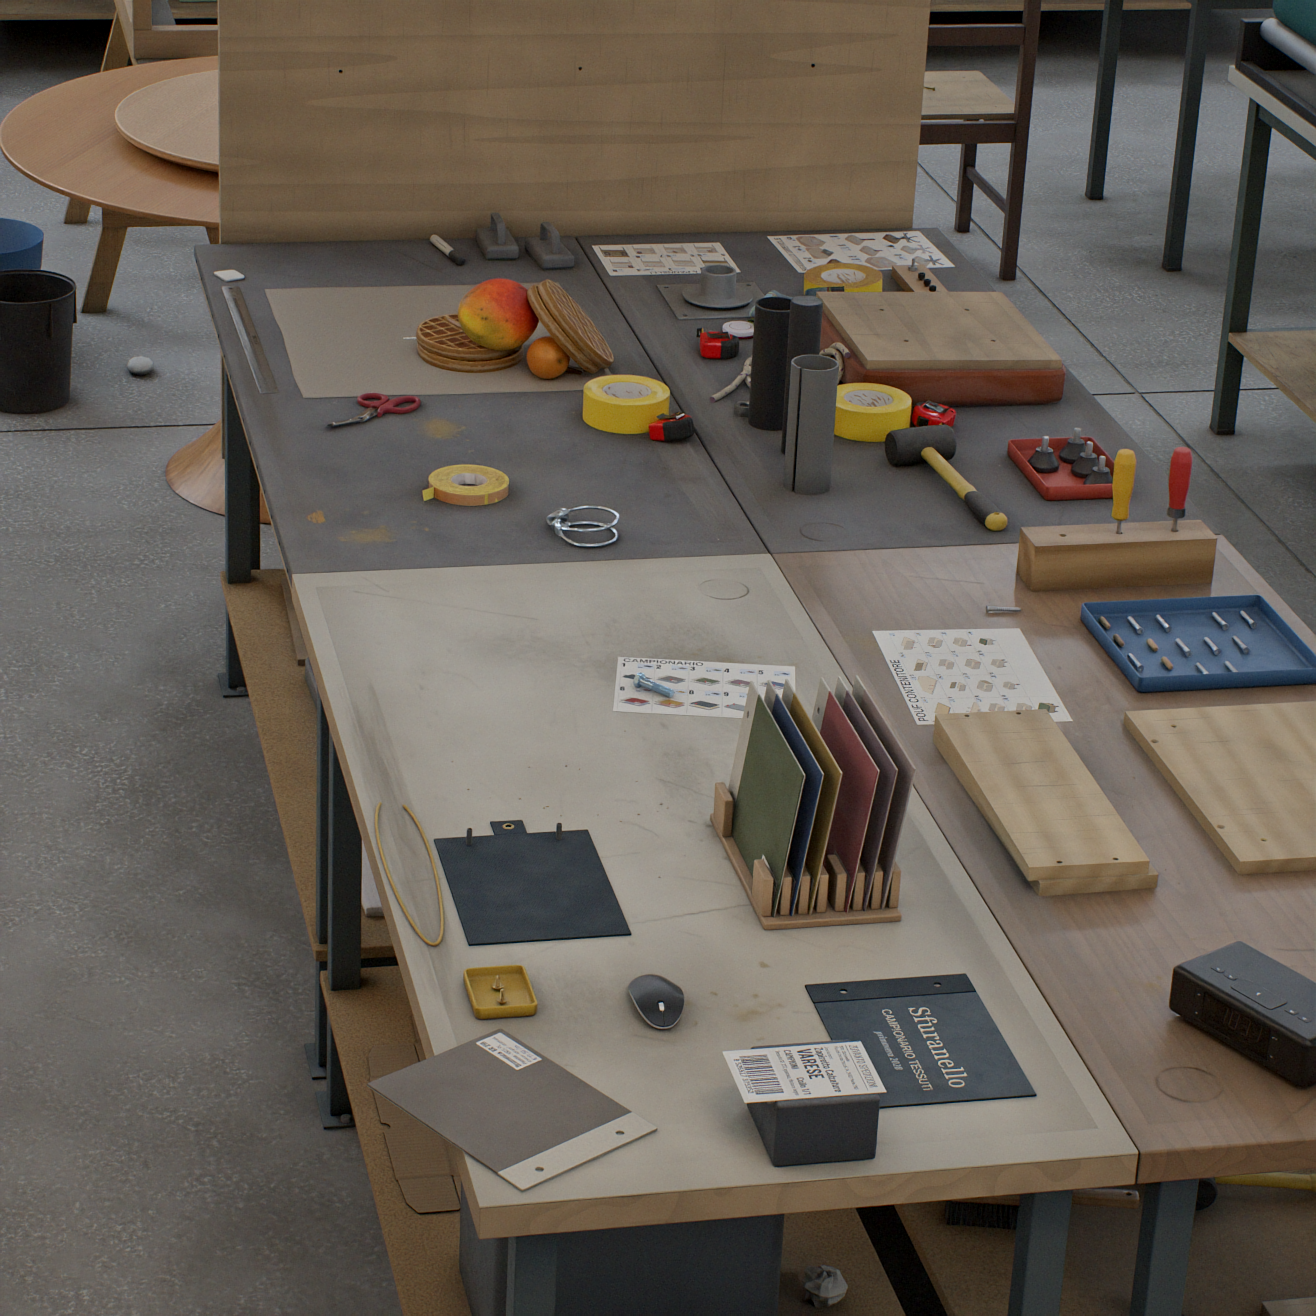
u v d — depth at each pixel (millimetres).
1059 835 4167
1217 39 11318
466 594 4833
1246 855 4180
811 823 3960
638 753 4400
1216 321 8702
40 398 7735
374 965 5222
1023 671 4680
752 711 4138
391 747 4384
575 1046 3741
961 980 3903
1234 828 4244
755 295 6069
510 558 4957
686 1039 3764
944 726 4430
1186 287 8940
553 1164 3522
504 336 5597
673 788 4314
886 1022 3811
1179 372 8341
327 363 5660
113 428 7697
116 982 5486
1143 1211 3740
